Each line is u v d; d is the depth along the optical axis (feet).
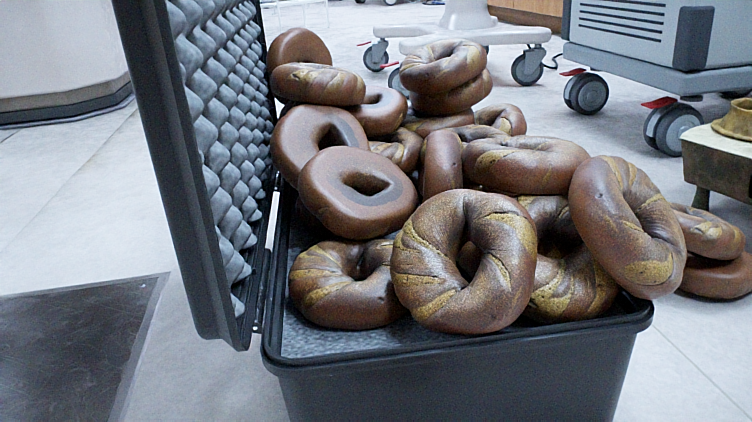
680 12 3.054
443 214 1.323
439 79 2.128
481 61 2.182
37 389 1.859
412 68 2.208
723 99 4.622
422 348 1.211
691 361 1.775
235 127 1.590
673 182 3.104
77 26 5.261
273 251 1.687
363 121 2.083
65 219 3.219
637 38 3.496
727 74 3.169
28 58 5.110
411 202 1.646
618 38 3.696
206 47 1.252
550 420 1.387
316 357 1.192
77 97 5.562
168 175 1.013
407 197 1.655
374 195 1.620
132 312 2.260
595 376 1.333
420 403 1.304
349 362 1.194
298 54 2.396
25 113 5.431
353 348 1.323
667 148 3.408
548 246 1.466
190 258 1.085
